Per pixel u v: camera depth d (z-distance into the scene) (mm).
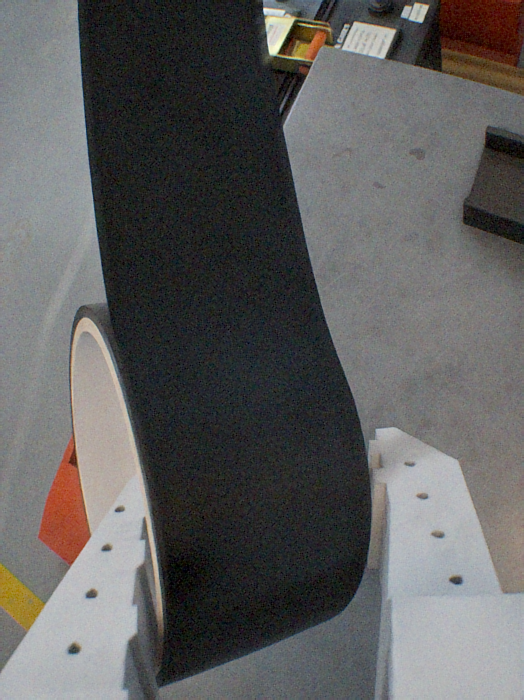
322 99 243
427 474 98
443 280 205
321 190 231
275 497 85
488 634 53
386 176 223
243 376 89
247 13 102
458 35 978
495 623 54
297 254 101
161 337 86
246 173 99
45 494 1142
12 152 1449
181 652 82
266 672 192
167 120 93
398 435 111
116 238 87
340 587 96
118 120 90
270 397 89
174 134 94
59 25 1536
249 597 85
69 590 78
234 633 87
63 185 1341
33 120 1453
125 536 89
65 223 1305
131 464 138
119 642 69
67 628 71
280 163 102
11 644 1085
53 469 1149
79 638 69
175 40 95
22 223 1360
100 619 73
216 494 81
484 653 51
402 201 218
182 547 78
